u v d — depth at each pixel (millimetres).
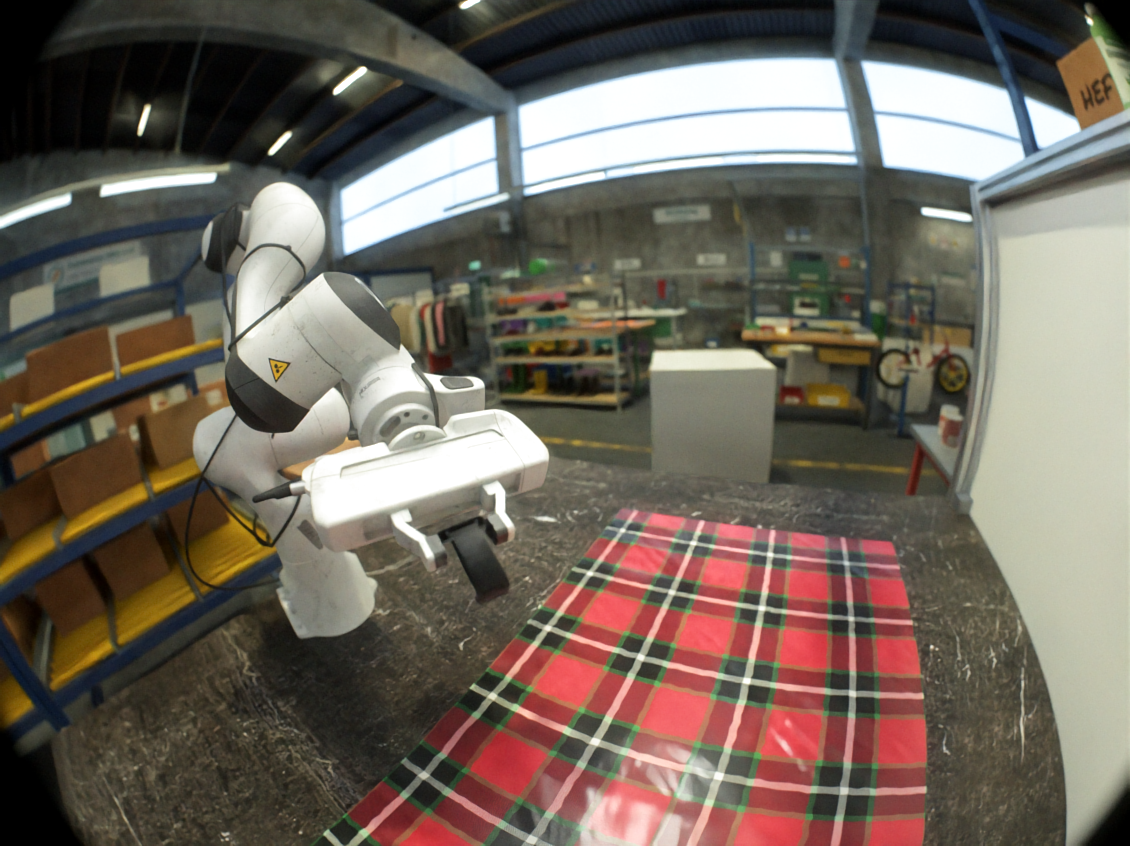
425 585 662
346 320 313
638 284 9172
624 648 509
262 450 437
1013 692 229
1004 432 507
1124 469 158
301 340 298
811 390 3703
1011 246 423
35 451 941
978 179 4820
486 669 482
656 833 247
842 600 518
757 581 605
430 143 10366
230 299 478
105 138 3328
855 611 489
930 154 5243
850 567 586
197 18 1629
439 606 609
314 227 412
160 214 6642
